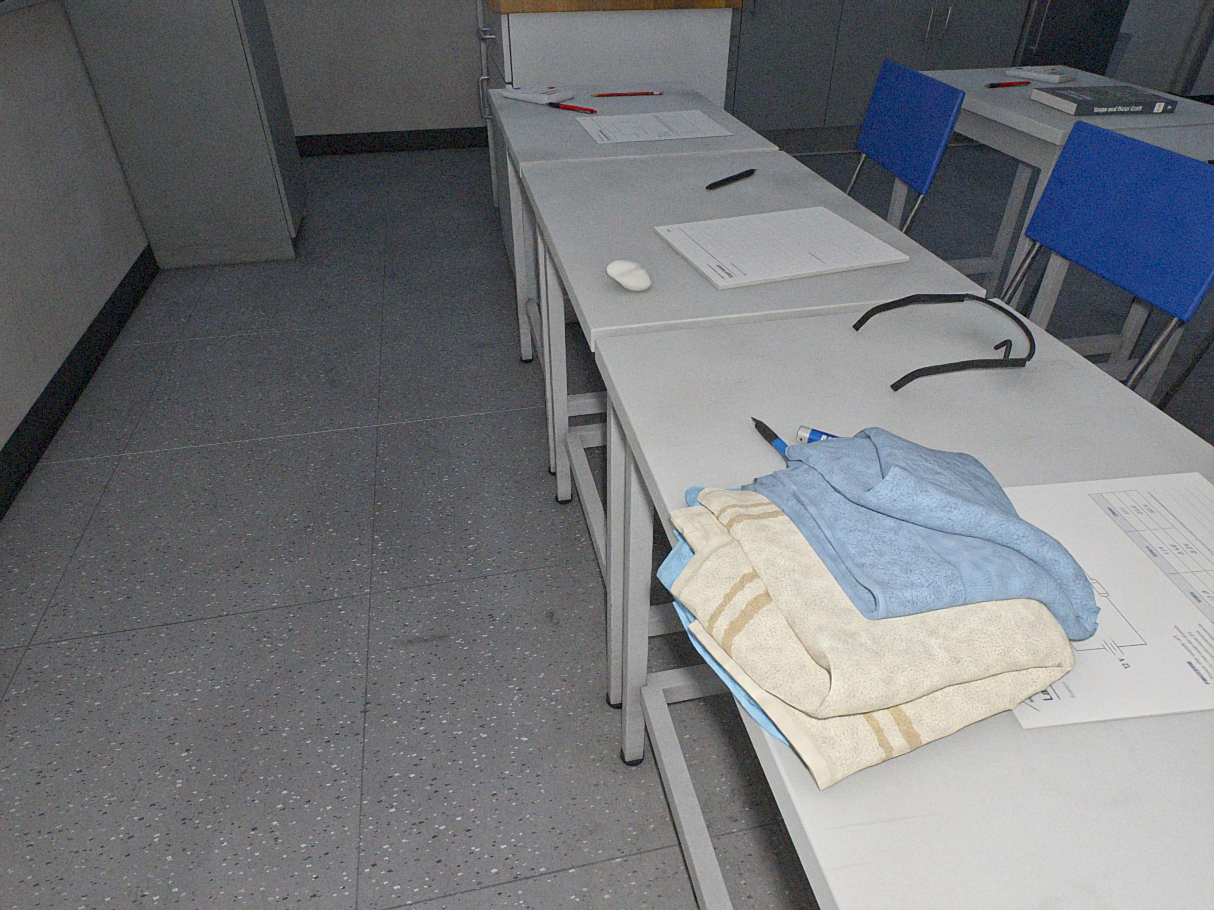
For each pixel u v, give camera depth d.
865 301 0.934
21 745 1.275
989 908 0.378
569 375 2.248
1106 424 0.721
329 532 1.698
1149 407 0.744
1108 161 1.369
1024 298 2.682
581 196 1.249
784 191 1.273
